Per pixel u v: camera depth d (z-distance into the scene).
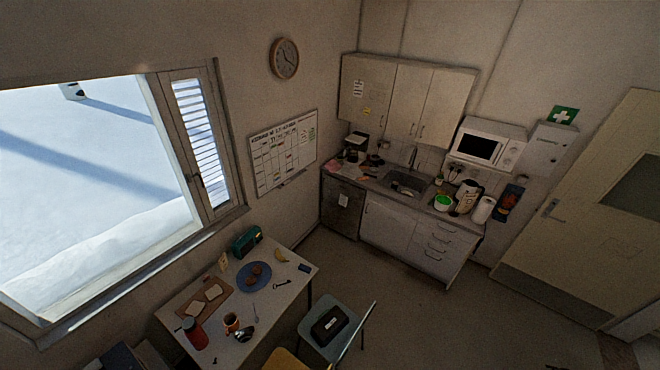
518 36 1.724
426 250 2.394
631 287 1.902
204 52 1.200
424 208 2.157
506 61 1.824
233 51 1.326
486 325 2.214
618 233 1.800
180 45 1.101
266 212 2.119
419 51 2.116
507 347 2.072
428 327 2.171
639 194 1.759
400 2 2.024
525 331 2.190
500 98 1.951
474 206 2.222
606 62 1.554
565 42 1.612
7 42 0.719
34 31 0.752
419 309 2.301
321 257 2.730
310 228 3.008
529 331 2.192
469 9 1.803
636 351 2.104
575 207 1.887
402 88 2.038
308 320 1.736
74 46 0.833
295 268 1.777
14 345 0.987
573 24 1.556
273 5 1.434
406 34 2.110
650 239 1.708
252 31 1.379
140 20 0.954
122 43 0.933
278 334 2.054
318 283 2.464
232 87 1.400
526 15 1.654
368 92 2.225
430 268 2.477
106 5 0.862
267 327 1.435
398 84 2.041
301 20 1.661
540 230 2.113
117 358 1.164
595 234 1.888
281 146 1.947
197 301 1.512
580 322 2.262
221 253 1.824
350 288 2.439
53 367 1.138
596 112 1.685
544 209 2.021
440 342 2.074
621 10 1.429
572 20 1.551
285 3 1.500
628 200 1.808
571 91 1.705
